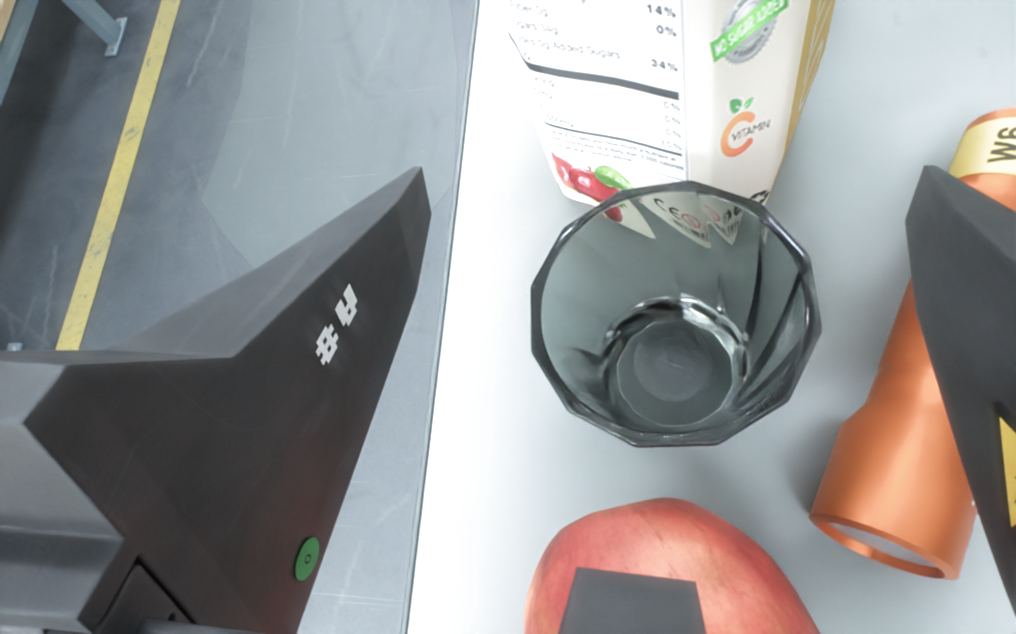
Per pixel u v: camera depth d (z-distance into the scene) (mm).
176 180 1432
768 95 172
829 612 195
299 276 98
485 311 253
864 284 223
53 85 1629
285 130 1406
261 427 90
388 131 1340
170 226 1393
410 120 1336
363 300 110
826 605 196
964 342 99
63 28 1691
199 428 79
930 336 108
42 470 64
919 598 191
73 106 1588
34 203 1510
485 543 224
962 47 243
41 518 70
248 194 1372
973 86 237
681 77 165
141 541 73
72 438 64
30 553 71
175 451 77
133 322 1332
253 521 92
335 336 103
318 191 1331
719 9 144
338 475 111
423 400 1128
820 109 248
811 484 207
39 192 1518
